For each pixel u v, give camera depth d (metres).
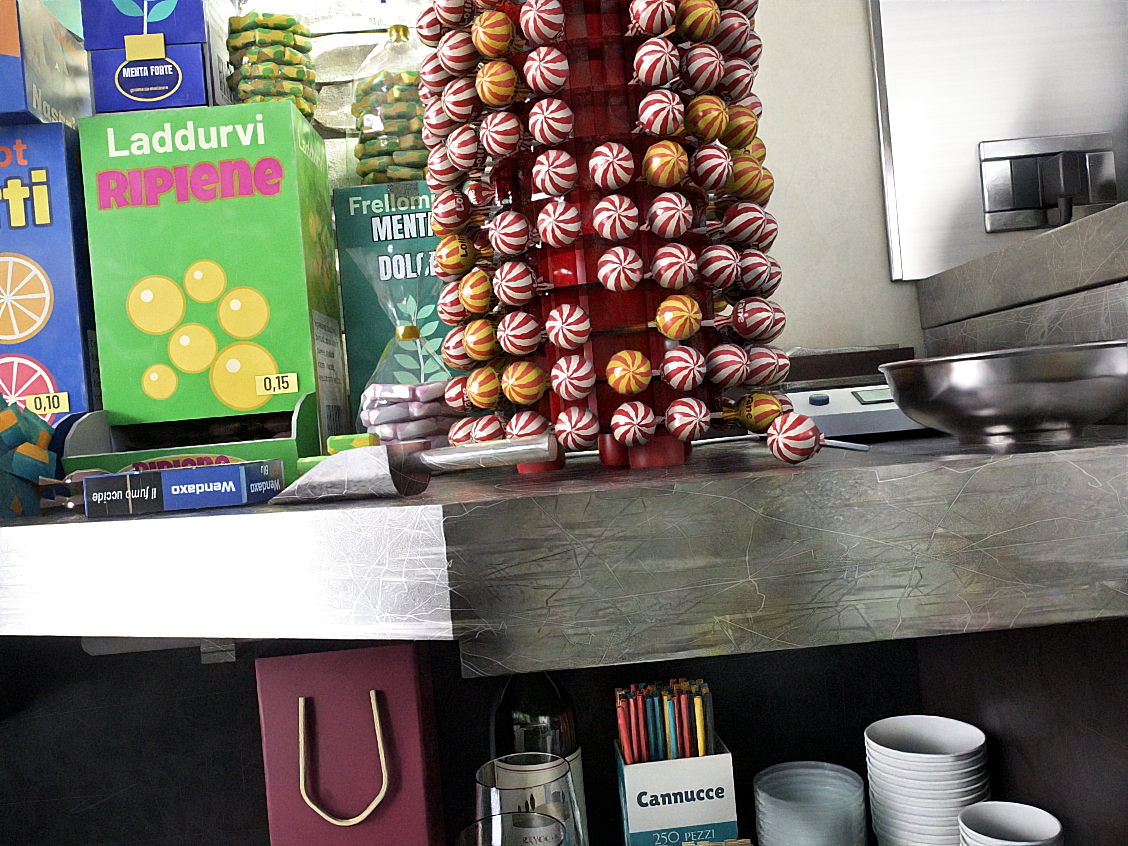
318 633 0.402
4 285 0.662
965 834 0.584
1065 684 0.584
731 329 0.552
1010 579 0.381
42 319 0.662
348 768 0.655
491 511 0.377
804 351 0.821
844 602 0.380
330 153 0.807
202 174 0.664
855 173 0.831
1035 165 0.820
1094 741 0.557
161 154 0.664
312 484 0.444
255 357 0.664
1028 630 0.624
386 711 0.656
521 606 0.377
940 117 0.827
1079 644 0.564
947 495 0.380
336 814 0.654
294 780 0.653
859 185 0.831
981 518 0.381
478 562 0.377
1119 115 0.830
